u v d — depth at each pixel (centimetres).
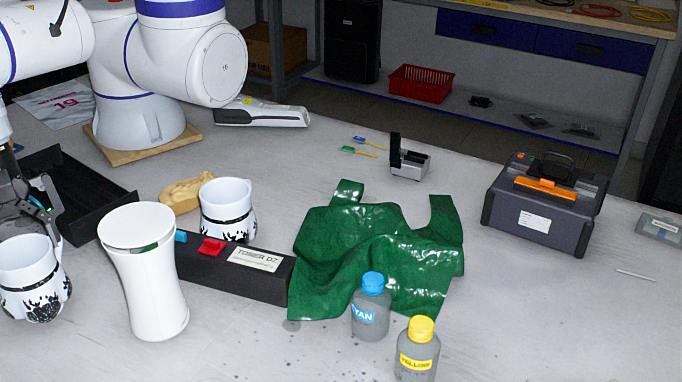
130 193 93.5
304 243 86.3
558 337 74.6
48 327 74.4
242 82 106.0
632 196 240.8
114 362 69.8
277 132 123.5
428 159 108.4
